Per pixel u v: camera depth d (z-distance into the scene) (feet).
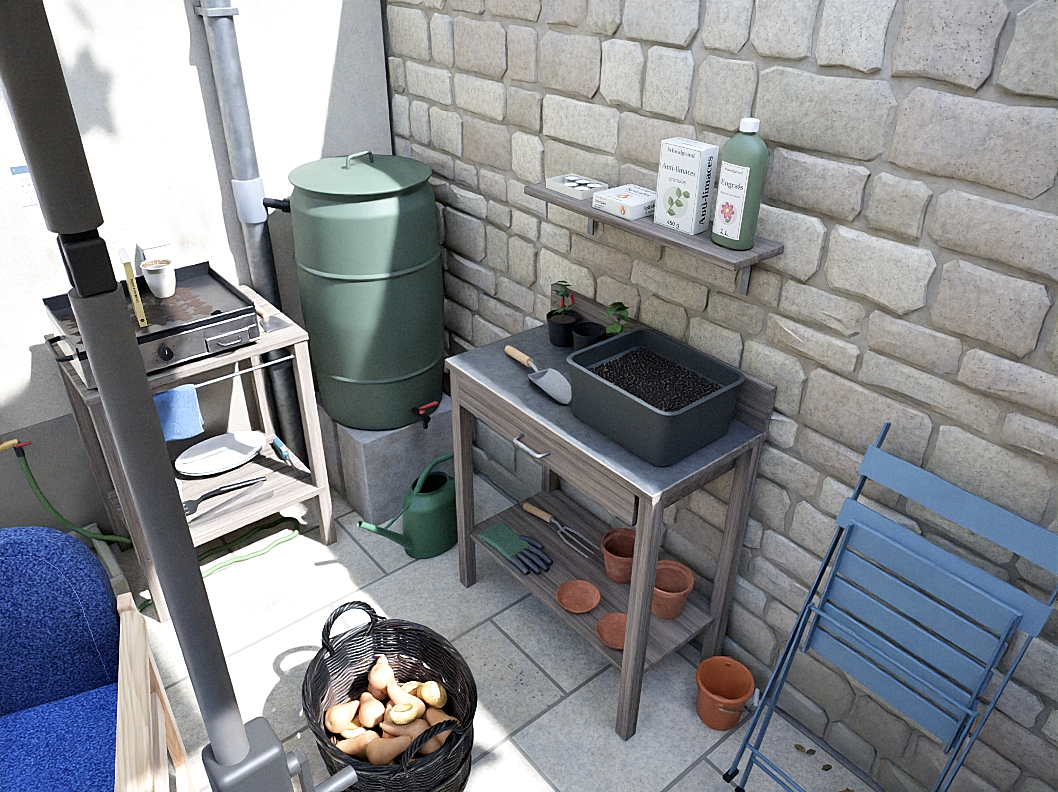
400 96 8.653
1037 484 4.659
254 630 7.780
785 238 5.410
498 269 8.252
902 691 5.251
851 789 6.420
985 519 4.751
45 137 1.738
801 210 5.308
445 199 8.568
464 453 7.419
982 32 4.096
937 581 4.920
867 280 5.049
